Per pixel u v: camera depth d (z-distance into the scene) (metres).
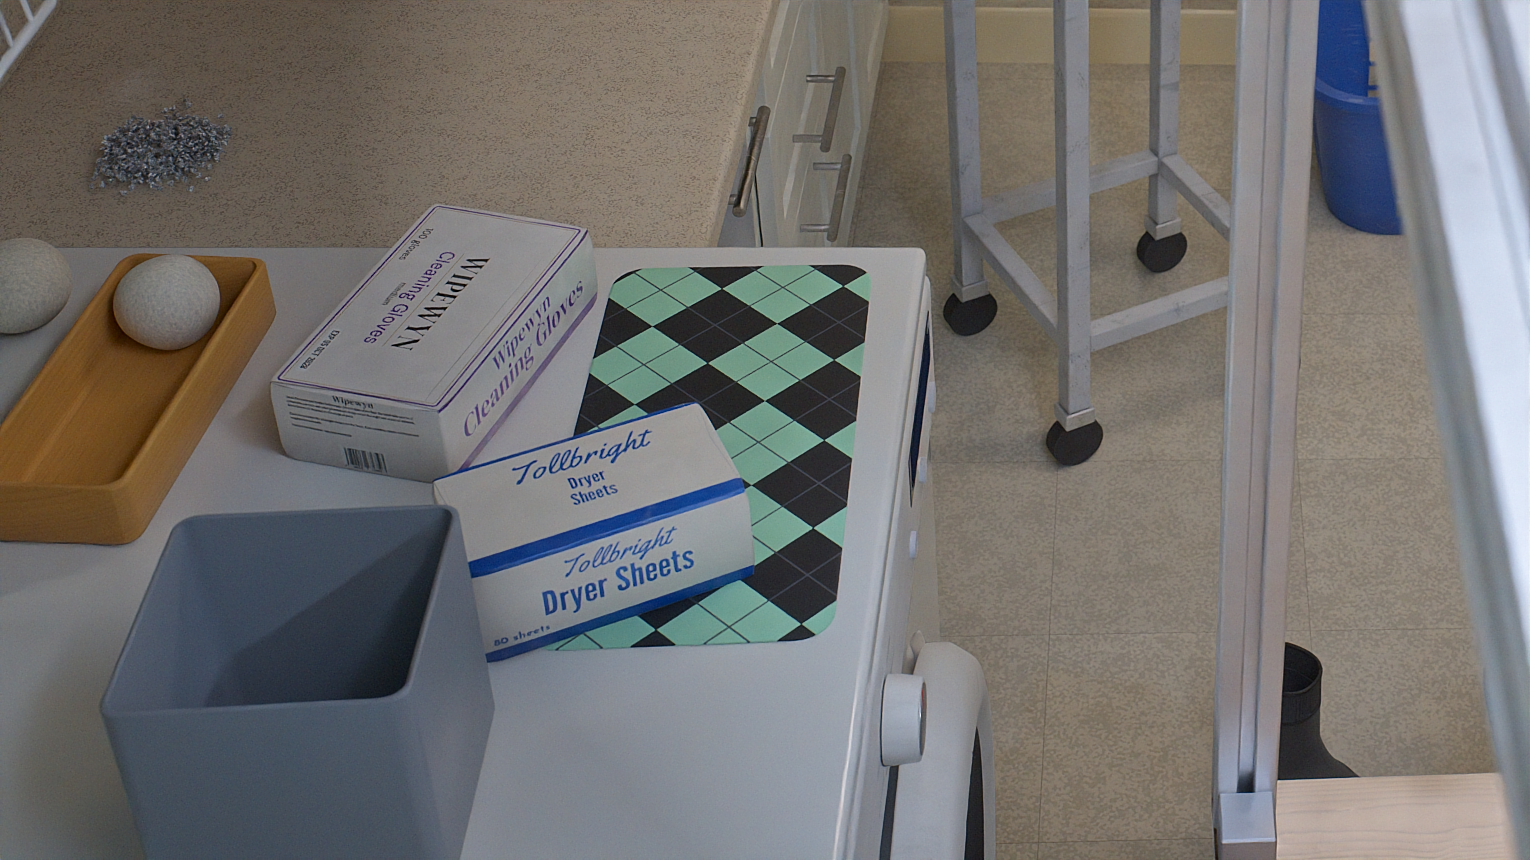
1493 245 0.510
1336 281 3.477
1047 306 3.058
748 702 1.472
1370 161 3.478
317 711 1.247
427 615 1.301
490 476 1.516
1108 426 3.181
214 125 2.042
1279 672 1.527
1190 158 3.718
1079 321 2.989
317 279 1.792
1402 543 3.027
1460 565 3.001
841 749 1.446
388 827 1.297
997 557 2.964
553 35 2.205
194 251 1.811
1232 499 1.446
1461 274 0.500
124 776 1.255
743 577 1.555
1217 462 3.134
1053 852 2.594
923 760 1.682
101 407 1.651
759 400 1.704
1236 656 1.516
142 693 1.287
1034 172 3.661
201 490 1.598
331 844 1.298
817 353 1.752
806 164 2.901
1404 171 0.577
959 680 1.783
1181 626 2.884
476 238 1.738
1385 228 3.568
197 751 1.250
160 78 2.108
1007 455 3.121
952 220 3.237
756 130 2.286
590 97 2.124
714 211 1.999
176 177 1.979
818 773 1.429
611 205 1.992
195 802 1.269
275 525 1.363
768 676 1.491
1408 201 0.569
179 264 1.689
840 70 2.901
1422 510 3.081
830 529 1.600
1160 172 3.365
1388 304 3.439
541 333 1.705
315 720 1.250
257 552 1.371
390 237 1.938
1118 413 3.204
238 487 1.603
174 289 1.675
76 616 1.499
